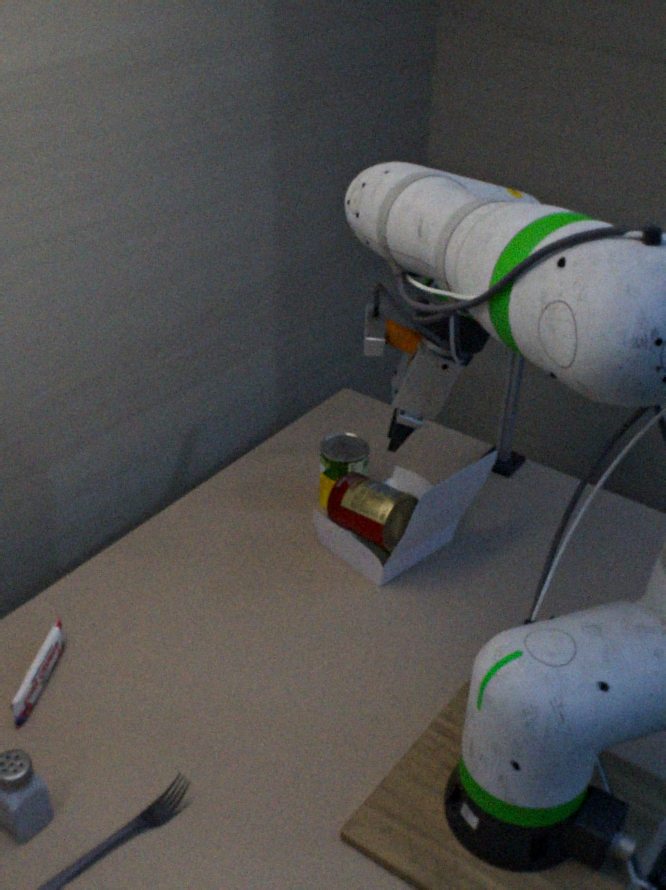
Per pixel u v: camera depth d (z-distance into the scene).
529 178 1.830
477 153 1.876
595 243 0.694
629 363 0.655
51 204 1.262
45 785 1.013
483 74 1.795
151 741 1.137
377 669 1.242
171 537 1.451
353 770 1.111
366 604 1.341
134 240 1.403
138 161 1.353
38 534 1.463
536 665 0.893
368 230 1.028
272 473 1.594
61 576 1.538
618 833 0.967
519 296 0.734
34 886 0.978
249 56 1.450
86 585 1.359
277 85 1.522
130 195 1.365
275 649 1.267
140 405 1.542
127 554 1.416
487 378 2.100
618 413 1.934
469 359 1.171
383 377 2.134
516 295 0.737
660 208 1.697
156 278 1.467
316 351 1.886
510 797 0.943
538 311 0.710
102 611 1.316
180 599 1.340
